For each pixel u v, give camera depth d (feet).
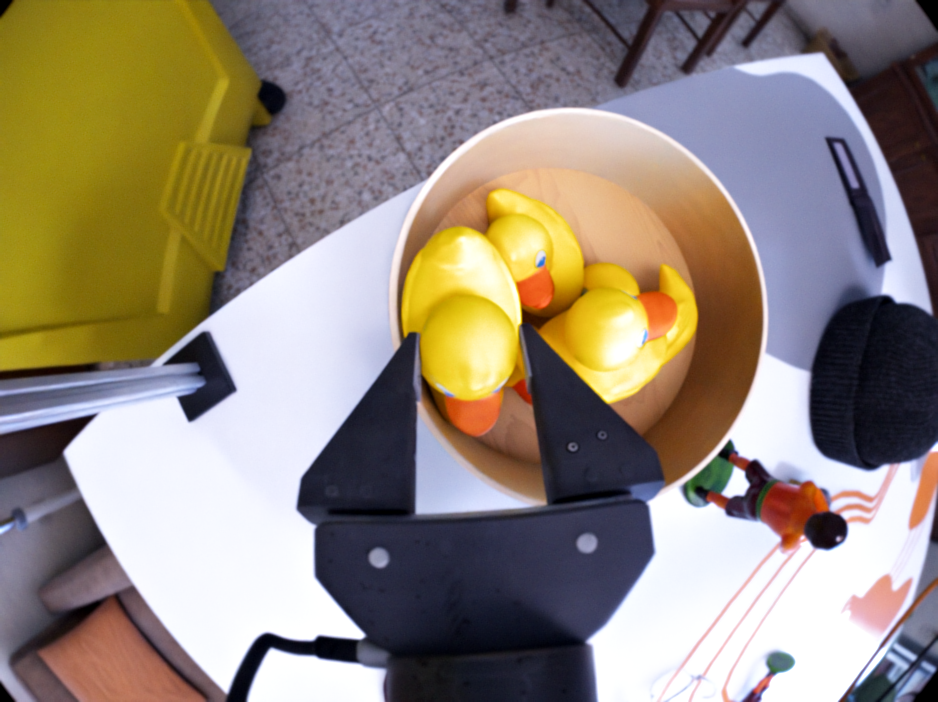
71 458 1.021
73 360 1.429
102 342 1.681
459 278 0.661
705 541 1.122
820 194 1.128
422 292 0.677
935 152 1.935
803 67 1.126
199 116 2.234
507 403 1.049
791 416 1.130
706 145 1.101
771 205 1.115
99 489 1.030
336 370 1.065
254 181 3.561
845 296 1.139
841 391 0.971
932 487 1.237
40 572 1.928
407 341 0.597
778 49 3.809
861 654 1.257
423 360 0.584
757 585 1.141
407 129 3.618
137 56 1.313
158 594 1.045
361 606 0.320
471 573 0.338
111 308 1.798
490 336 0.544
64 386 0.478
